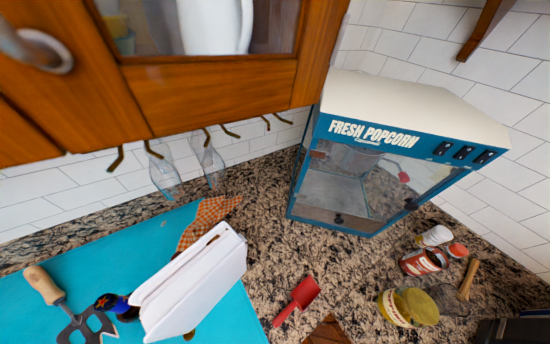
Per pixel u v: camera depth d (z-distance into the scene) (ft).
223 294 1.541
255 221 2.158
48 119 0.375
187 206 2.195
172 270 0.979
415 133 1.030
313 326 1.512
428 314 1.315
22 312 1.370
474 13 1.503
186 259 1.027
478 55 1.564
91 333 1.327
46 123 0.377
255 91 0.615
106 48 0.353
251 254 1.876
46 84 0.341
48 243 1.602
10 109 0.337
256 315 1.519
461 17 1.569
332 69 1.542
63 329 1.325
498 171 1.710
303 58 0.633
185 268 0.993
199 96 0.520
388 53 2.122
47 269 1.581
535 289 1.757
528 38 1.338
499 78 1.514
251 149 2.354
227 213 2.164
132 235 1.873
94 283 1.548
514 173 1.630
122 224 1.938
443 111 1.097
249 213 2.228
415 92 1.326
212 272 0.964
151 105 0.466
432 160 1.139
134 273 1.634
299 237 2.075
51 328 1.327
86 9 0.309
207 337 1.388
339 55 2.087
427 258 1.624
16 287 1.471
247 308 1.546
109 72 0.378
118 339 1.326
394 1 1.909
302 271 1.814
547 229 1.584
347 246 2.063
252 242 1.969
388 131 1.053
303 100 0.785
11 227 1.376
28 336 1.286
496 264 1.943
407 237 2.241
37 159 0.410
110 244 1.786
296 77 0.674
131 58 0.392
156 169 1.749
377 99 1.116
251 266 1.792
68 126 0.401
